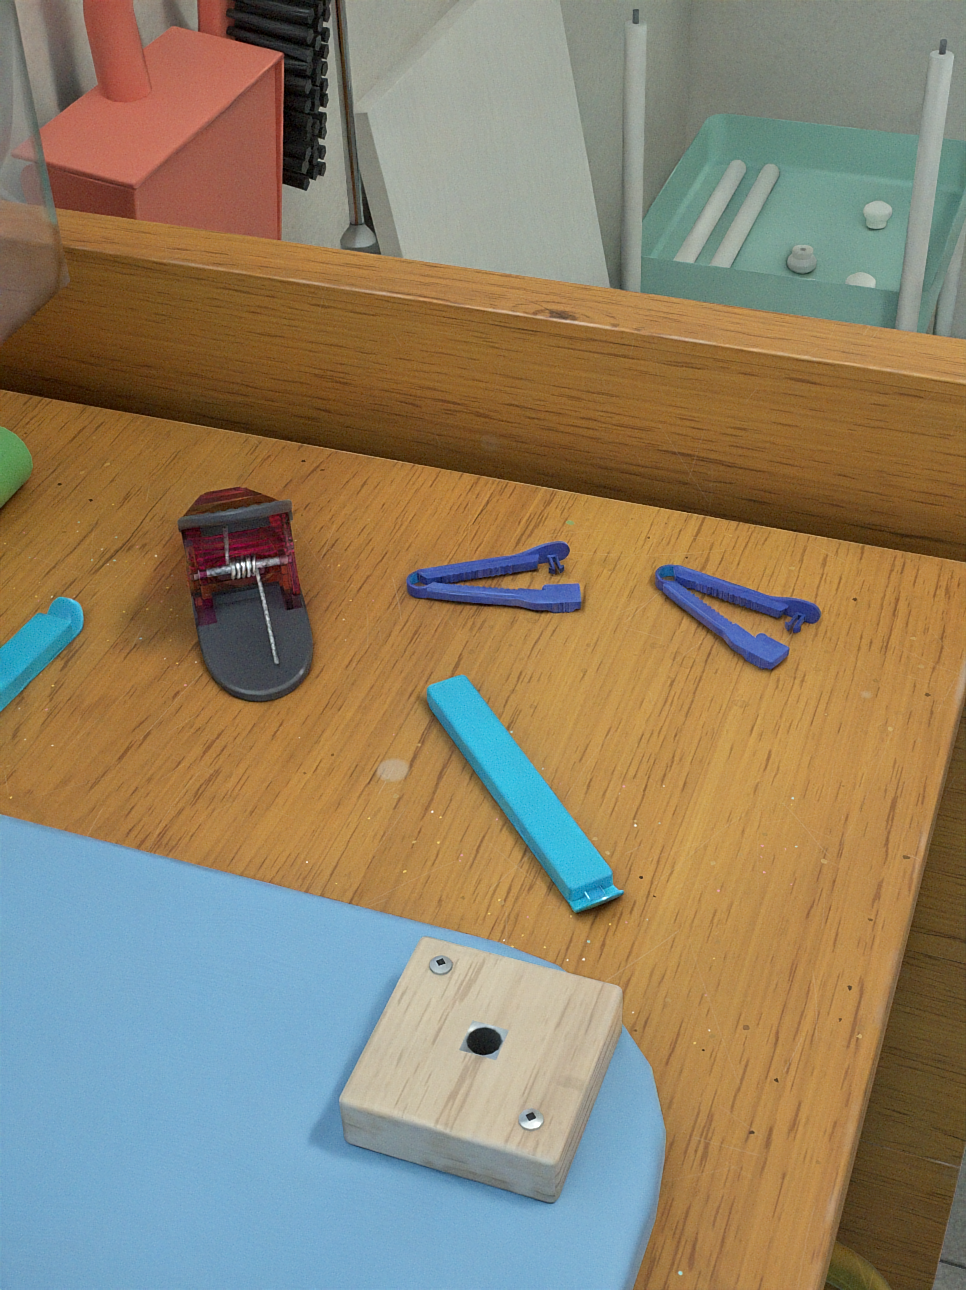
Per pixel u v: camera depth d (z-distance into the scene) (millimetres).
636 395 650
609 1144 427
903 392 612
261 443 702
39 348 737
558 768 555
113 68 805
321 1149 429
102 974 472
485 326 654
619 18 1676
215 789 553
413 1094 418
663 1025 478
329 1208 416
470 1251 406
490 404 675
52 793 554
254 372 705
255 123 868
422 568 636
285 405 710
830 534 658
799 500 654
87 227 710
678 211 1823
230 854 532
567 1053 426
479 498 668
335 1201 417
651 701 578
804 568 629
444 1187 419
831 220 1802
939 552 647
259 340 694
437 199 1233
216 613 609
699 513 673
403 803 546
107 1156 429
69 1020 461
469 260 1287
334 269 676
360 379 689
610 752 560
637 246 1618
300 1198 418
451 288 662
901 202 1828
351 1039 453
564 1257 404
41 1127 436
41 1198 421
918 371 606
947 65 1422
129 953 478
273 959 474
